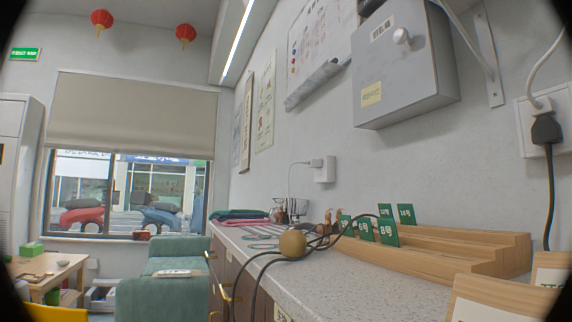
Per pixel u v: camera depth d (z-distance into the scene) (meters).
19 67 2.156
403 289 0.283
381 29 0.571
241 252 0.494
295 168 1.144
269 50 1.707
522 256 0.306
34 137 2.079
